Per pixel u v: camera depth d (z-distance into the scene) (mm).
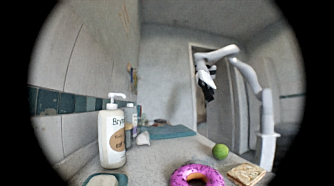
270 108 449
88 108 238
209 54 582
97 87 292
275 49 1082
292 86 846
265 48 1271
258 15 987
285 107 941
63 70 146
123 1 445
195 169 159
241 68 581
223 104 1775
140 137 336
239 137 1335
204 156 250
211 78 469
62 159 114
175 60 1358
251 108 1352
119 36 486
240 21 1206
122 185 130
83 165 162
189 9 1133
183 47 1427
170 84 1278
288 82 913
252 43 1539
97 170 163
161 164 222
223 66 1783
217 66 1994
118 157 197
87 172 146
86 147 193
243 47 1742
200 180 153
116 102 478
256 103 1262
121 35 517
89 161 190
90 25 222
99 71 302
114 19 383
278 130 800
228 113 1635
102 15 274
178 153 282
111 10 333
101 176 118
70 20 137
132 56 875
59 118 132
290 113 850
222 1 933
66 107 154
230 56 626
